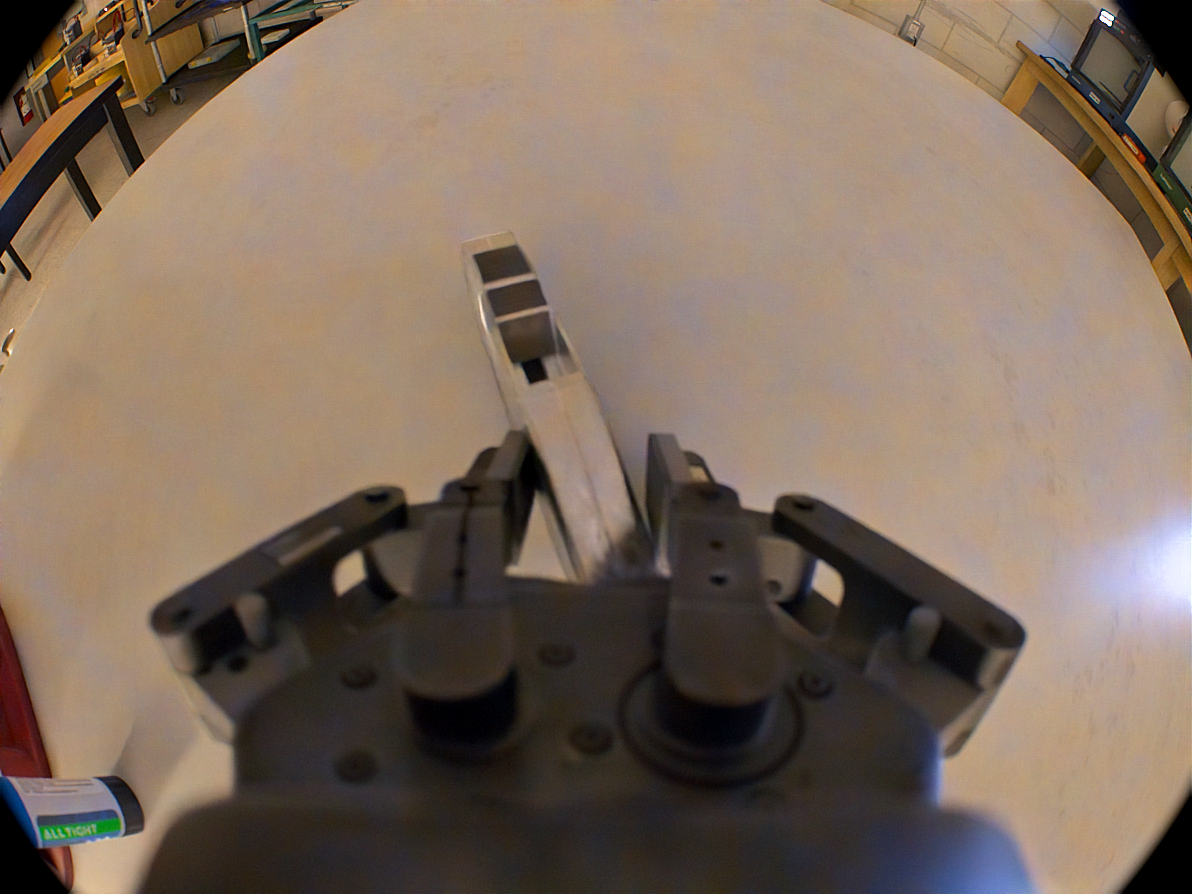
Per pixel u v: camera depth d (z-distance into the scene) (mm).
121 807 81
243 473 153
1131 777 119
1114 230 417
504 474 111
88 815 60
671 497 111
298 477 155
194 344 170
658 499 120
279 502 151
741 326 198
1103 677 150
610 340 188
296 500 152
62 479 136
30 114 1258
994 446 194
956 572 167
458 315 186
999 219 287
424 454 164
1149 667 152
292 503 152
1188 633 163
